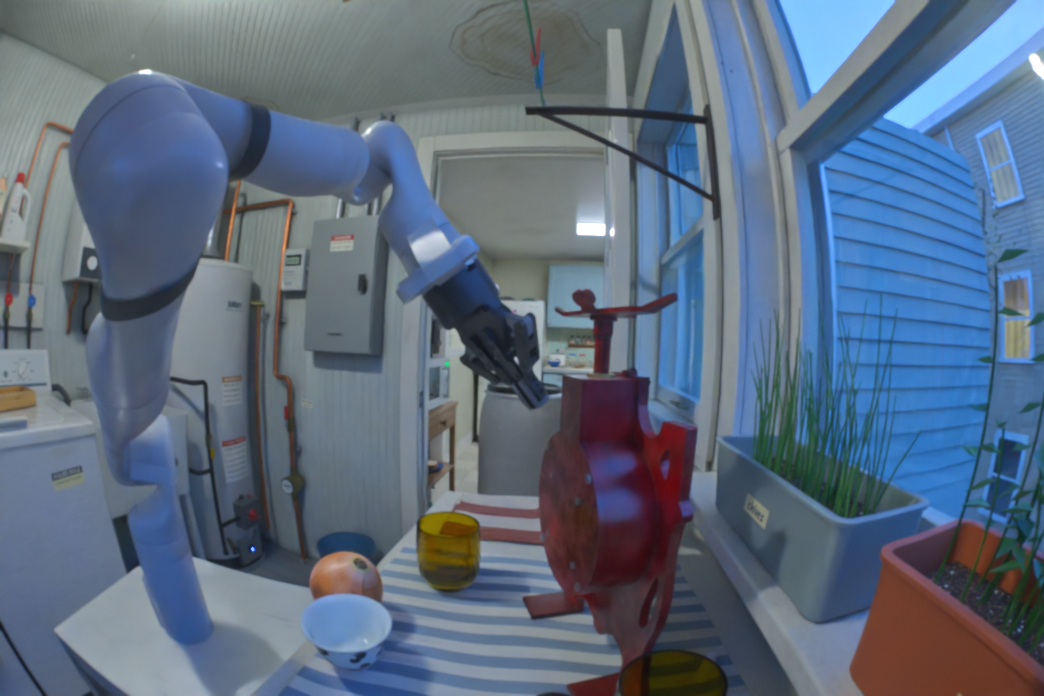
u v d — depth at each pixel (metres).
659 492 0.280
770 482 0.284
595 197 2.959
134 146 0.107
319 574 0.330
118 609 0.286
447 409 2.306
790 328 0.495
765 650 0.287
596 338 0.337
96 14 0.410
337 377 1.803
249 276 1.672
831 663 0.138
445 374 2.347
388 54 1.297
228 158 0.226
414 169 0.421
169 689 0.209
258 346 1.754
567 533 0.320
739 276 0.516
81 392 1.000
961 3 0.081
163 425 0.364
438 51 1.307
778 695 0.216
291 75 1.324
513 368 0.448
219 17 0.826
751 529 0.310
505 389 2.173
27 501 0.340
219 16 0.820
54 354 0.840
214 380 1.459
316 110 1.657
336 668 0.264
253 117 0.219
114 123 0.100
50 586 0.314
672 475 0.267
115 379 0.190
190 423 1.367
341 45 1.193
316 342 1.696
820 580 0.185
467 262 0.426
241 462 1.585
